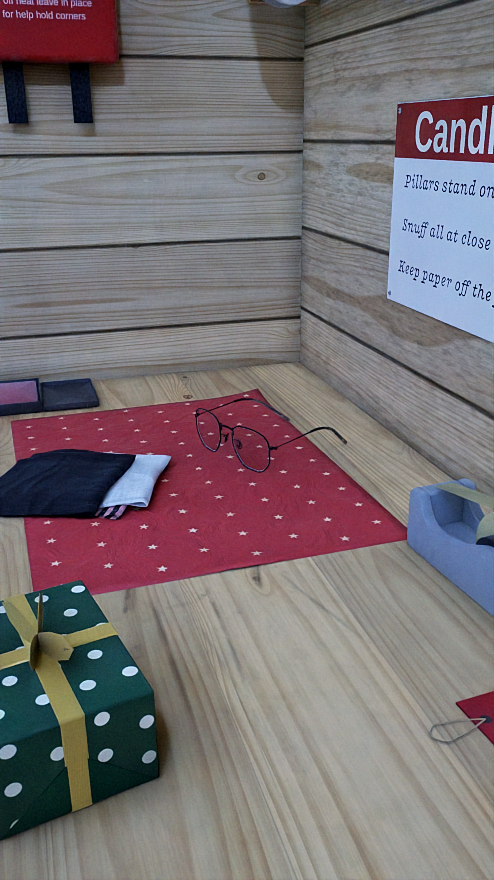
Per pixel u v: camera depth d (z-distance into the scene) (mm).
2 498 761
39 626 456
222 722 481
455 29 726
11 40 944
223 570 645
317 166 1083
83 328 1127
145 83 1039
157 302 1145
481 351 744
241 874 382
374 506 756
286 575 640
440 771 442
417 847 395
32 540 694
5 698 413
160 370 1182
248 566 653
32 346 1116
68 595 505
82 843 399
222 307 1175
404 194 847
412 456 872
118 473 795
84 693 416
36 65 996
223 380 1147
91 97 1027
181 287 1147
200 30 1036
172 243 1122
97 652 449
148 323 1152
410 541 675
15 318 1096
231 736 469
